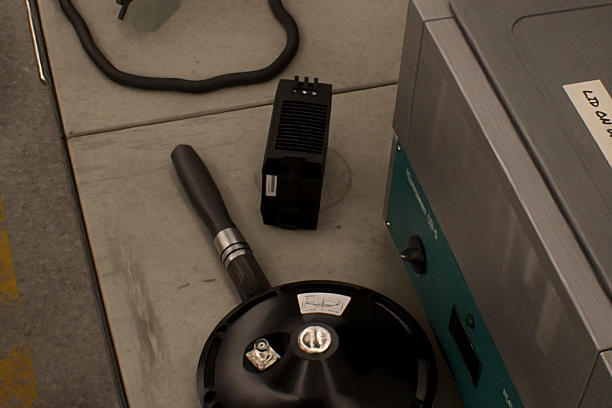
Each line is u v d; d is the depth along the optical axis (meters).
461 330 0.875
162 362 0.926
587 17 0.855
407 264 0.972
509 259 0.773
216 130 1.097
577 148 0.764
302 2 1.225
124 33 1.177
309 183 0.991
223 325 0.916
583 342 0.687
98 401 1.941
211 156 1.075
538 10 0.856
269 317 0.909
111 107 1.108
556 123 0.780
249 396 0.862
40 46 1.176
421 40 0.864
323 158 0.981
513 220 0.758
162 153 1.074
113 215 1.022
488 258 0.807
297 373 0.854
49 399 1.936
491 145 0.774
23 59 2.473
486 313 0.826
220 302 0.969
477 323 0.843
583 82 0.808
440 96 0.845
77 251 2.148
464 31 0.840
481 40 0.830
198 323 0.953
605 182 0.748
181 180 1.036
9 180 2.249
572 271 0.708
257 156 1.079
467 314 0.860
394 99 1.139
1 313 2.044
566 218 0.736
